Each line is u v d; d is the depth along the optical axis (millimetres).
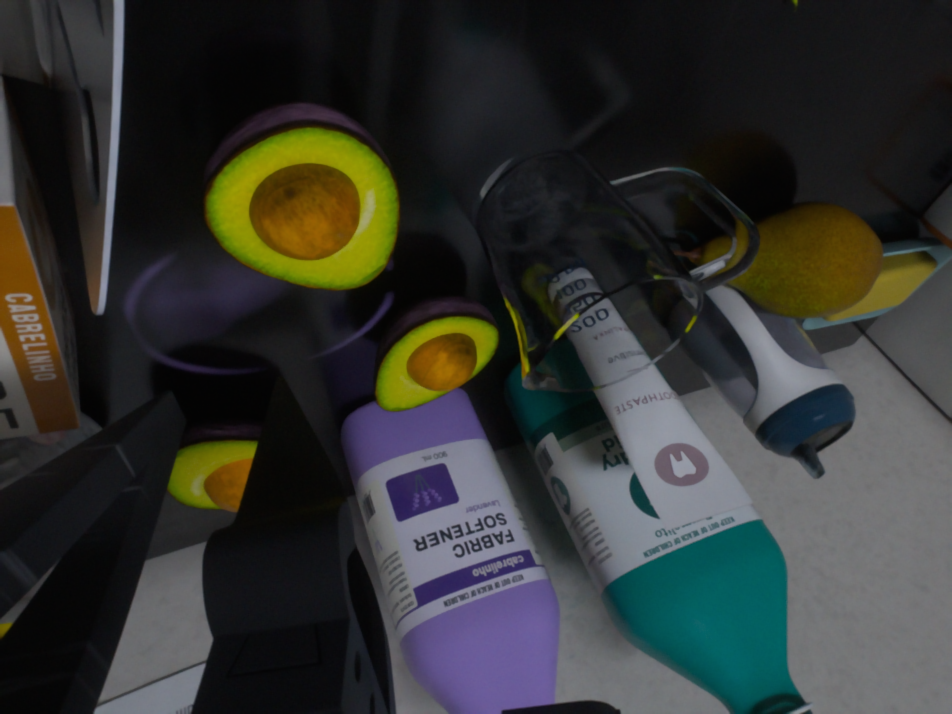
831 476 603
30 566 118
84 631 132
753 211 437
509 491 422
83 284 290
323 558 95
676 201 398
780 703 360
